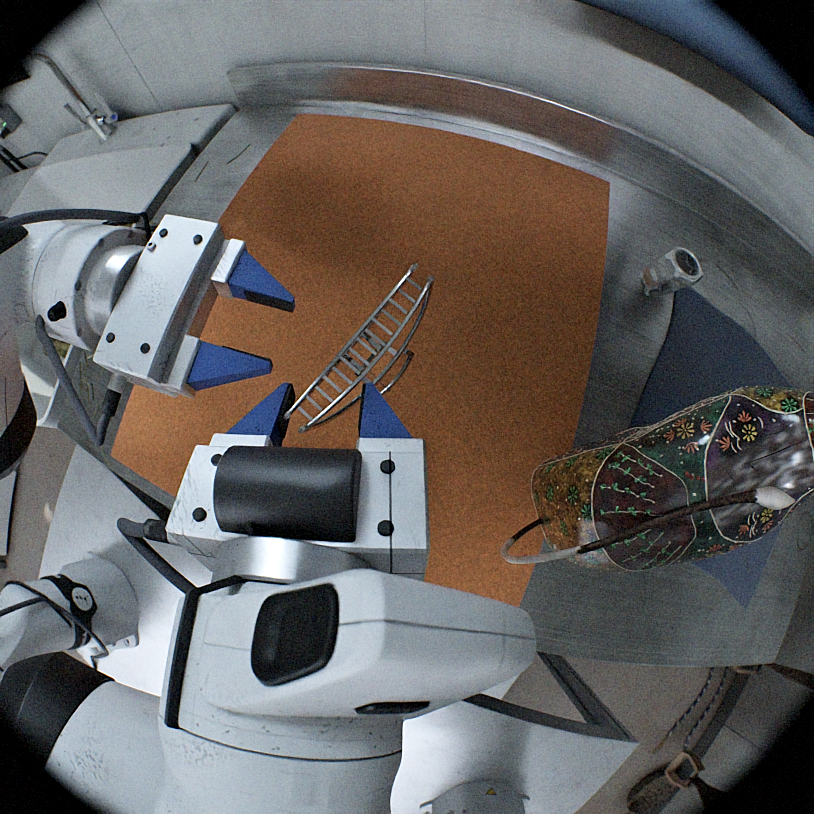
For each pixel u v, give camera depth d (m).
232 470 0.127
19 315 0.154
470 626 0.069
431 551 0.308
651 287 0.318
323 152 0.412
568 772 0.358
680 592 0.284
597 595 0.293
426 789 0.369
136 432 0.345
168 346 0.186
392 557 0.128
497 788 0.351
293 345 0.354
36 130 0.506
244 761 0.058
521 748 0.381
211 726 0.064
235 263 0.208
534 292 0.354
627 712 0.948
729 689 0.878
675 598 0.283
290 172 0.407
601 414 0.329
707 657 0.259
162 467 0.336
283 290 0.215
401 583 0.067
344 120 0.426
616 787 0.833
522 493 0.314
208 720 0.066
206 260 0.199
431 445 0.328
